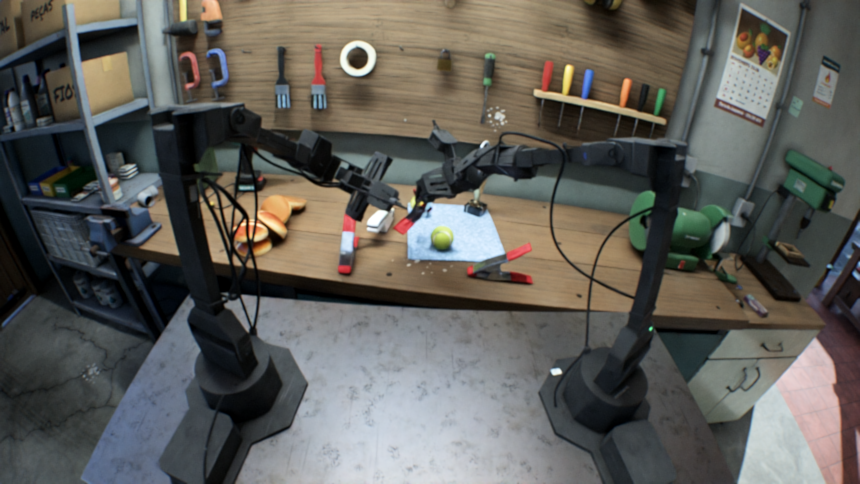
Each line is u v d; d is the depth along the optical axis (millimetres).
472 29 957
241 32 1009
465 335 659
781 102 866
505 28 941
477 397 542
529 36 944
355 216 712
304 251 916
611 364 434
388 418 501
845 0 542
